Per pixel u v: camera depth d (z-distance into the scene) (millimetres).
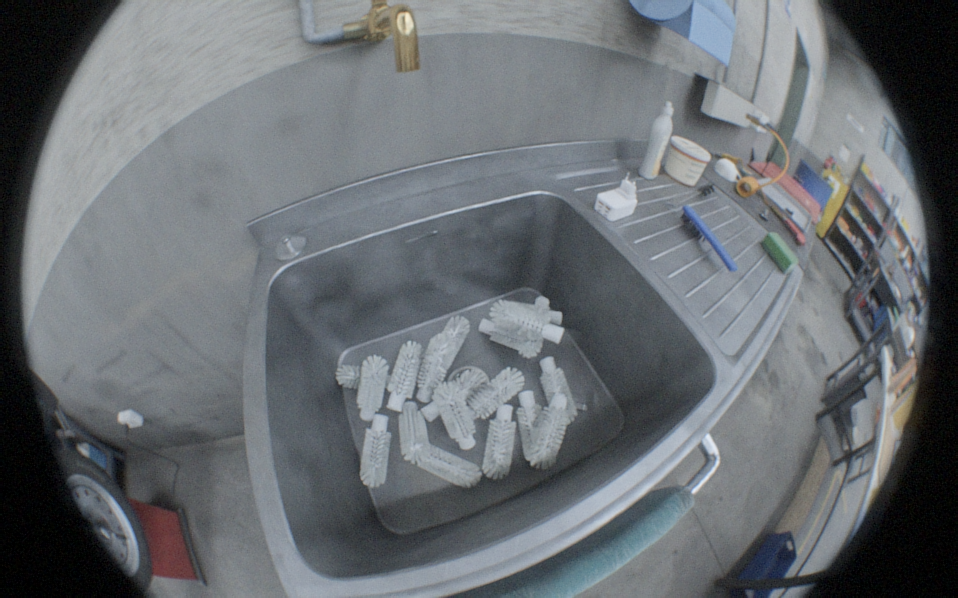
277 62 257
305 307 482
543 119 526
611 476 225
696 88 572
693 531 629
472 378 537
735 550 457
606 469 269
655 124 511
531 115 510
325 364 525
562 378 551
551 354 616
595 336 554
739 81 583
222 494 709
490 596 169
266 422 249
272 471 211
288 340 398
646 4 275
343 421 484
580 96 508
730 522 585
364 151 438
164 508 463
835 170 1496
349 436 476
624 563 169
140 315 356
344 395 549
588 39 402
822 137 1515
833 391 670
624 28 390
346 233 461
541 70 438
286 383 337
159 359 461
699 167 561
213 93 229
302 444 301
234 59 212
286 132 347
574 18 359
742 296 365
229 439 912
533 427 476
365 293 537
